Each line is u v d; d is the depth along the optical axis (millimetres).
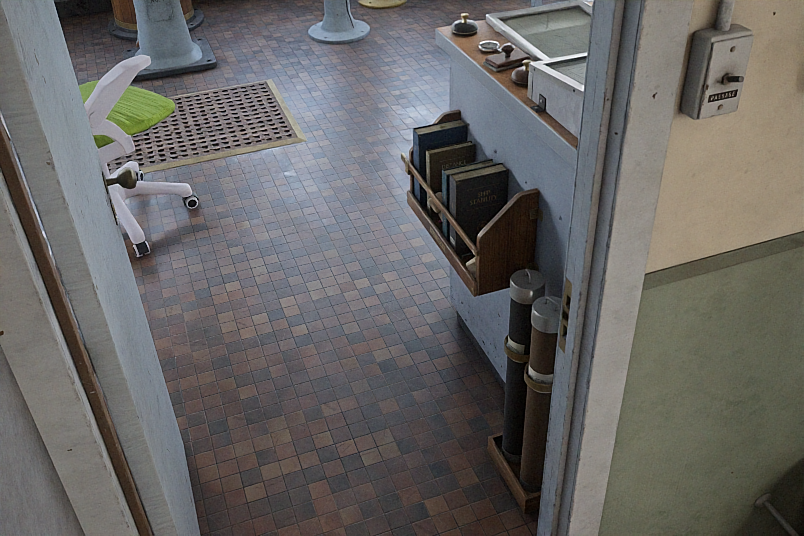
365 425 2381
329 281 2952
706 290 1343
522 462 2093
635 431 1503
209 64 4586
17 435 909
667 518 1732
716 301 1369
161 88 4407
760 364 1524
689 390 1490
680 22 1012
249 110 4121
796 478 1838
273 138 3862
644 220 1188
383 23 5094
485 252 1935
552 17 2227
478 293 2003
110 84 2758
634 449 1536
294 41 4900
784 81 1141
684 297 1333
